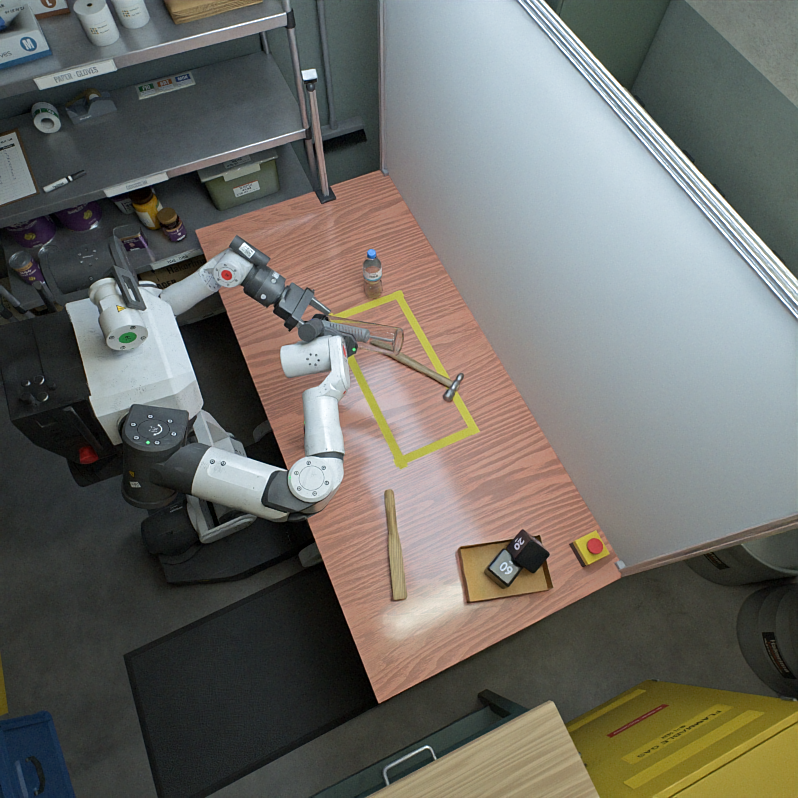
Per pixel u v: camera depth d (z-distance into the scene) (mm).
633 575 2181
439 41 1335
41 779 1753
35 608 2104
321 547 1505
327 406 1011
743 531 962
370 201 2015
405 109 1686
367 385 1708
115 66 1454
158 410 960
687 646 2077
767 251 737
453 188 1582
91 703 1976
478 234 1544
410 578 1475
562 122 1026
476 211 1501
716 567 2053
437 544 1512
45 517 2247
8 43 1371
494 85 1188
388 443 1631
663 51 1905
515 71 1100
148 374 981
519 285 1432
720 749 1183
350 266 1894
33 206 1712
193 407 1078
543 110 1064
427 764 1197
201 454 928
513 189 1278
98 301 925
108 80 1915
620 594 2151
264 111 1898
